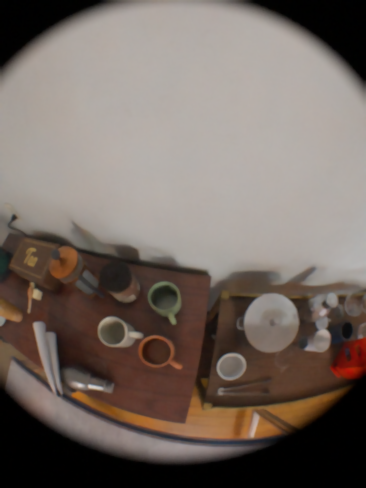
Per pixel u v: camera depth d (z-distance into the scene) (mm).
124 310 523
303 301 560
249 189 320
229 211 376
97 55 160
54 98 215
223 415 764
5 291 535
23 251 557
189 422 747
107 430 303
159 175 336
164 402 339
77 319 497
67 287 568
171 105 224
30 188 434
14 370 384
